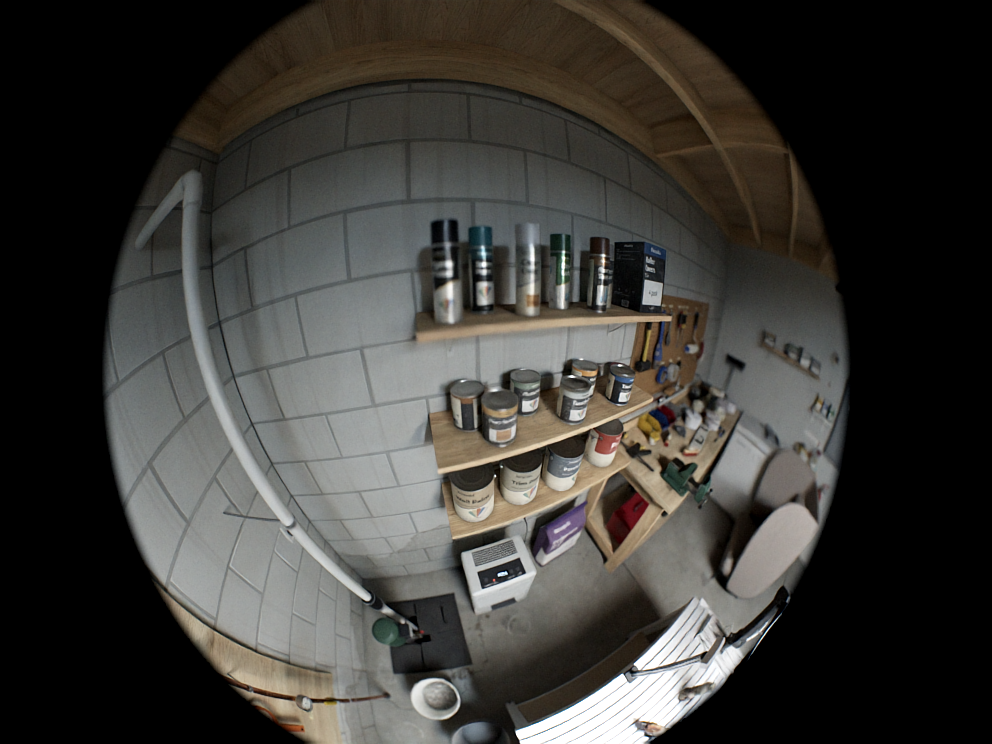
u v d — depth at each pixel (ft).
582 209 2.192
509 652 2.442
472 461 1.897
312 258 1.634
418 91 1.225
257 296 1.520
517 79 1.215
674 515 4.300
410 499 3.055
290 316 1.744
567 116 1.641
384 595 3.504
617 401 2.470
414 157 1.563
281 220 1.357
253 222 1.216
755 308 3.108
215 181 0.701
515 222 2.077
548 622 2.930
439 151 1.598
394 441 2.612
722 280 4.007
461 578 4.078
